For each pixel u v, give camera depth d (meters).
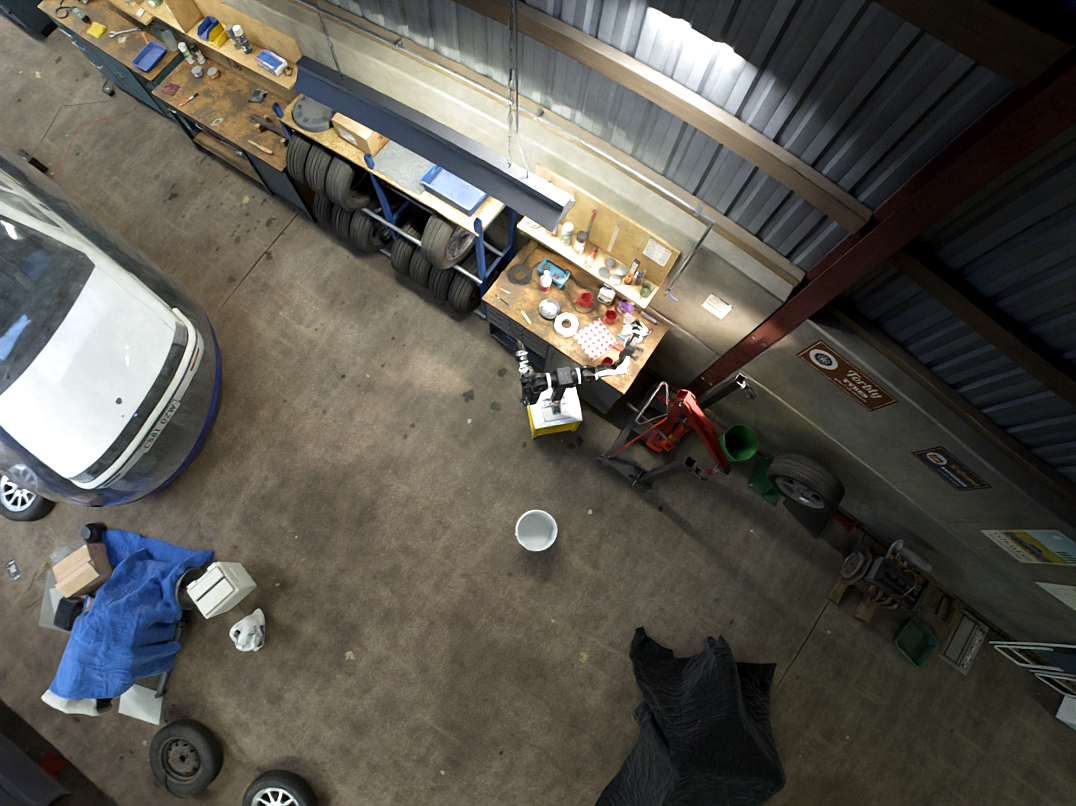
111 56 4.453
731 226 2.912
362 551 4.613
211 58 4.417
